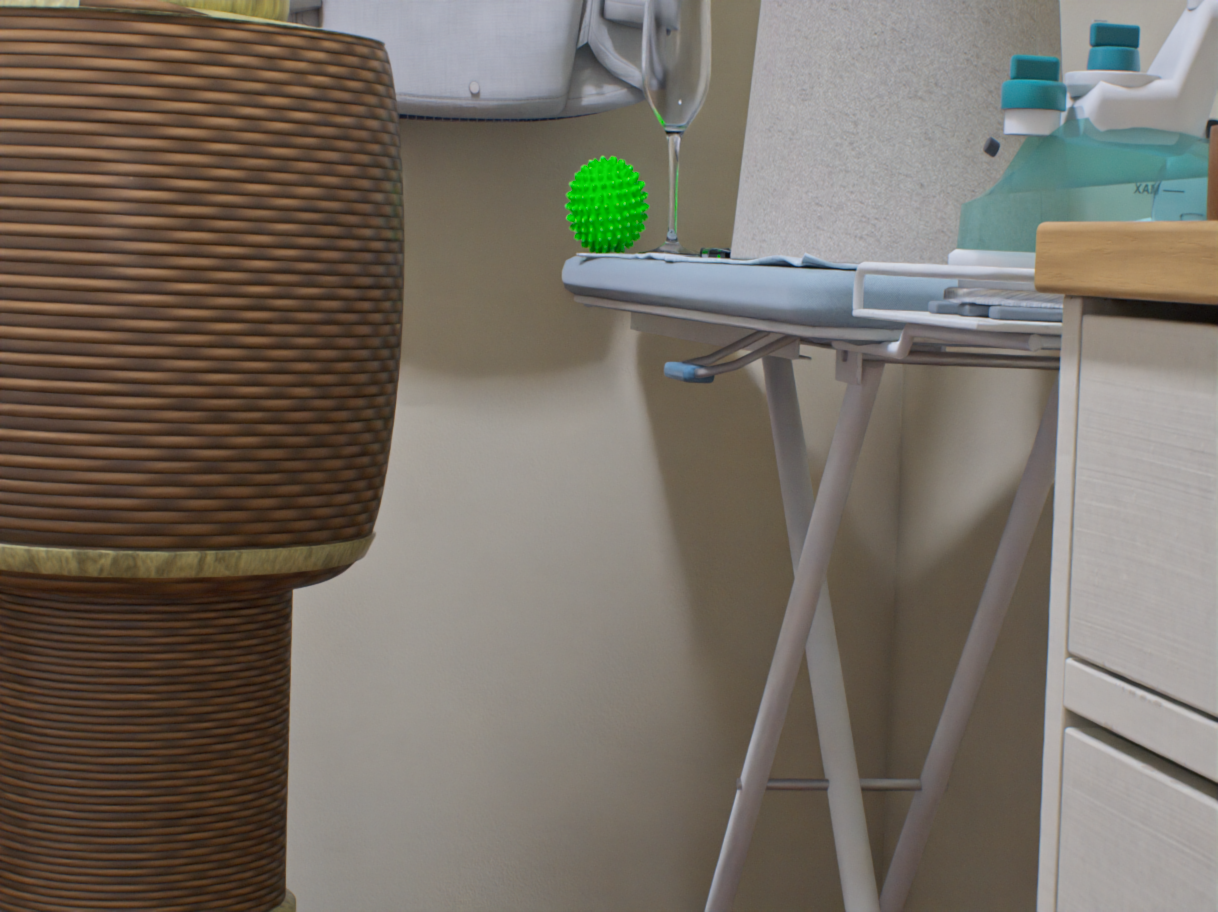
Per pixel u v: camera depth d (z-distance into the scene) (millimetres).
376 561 2728
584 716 2783
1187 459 1061
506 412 2746
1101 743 1151
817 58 1780
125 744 1853
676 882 2815
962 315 1381
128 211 1756
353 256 1860
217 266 1780
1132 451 1118
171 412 1775
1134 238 1086
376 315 1891
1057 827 1196
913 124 1752
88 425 1764
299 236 1819
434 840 2758
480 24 2524
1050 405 1787
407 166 2709
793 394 2227
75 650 1848
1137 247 1083
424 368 2726
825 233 1767
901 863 2098
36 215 1754
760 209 1814
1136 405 1114
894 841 2822
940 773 2024
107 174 1754
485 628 2755
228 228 1783
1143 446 1106
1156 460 1092
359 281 1868
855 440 1773
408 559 2734
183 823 1874
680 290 1802
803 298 1511
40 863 1863
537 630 2767
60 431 1764
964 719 1985
